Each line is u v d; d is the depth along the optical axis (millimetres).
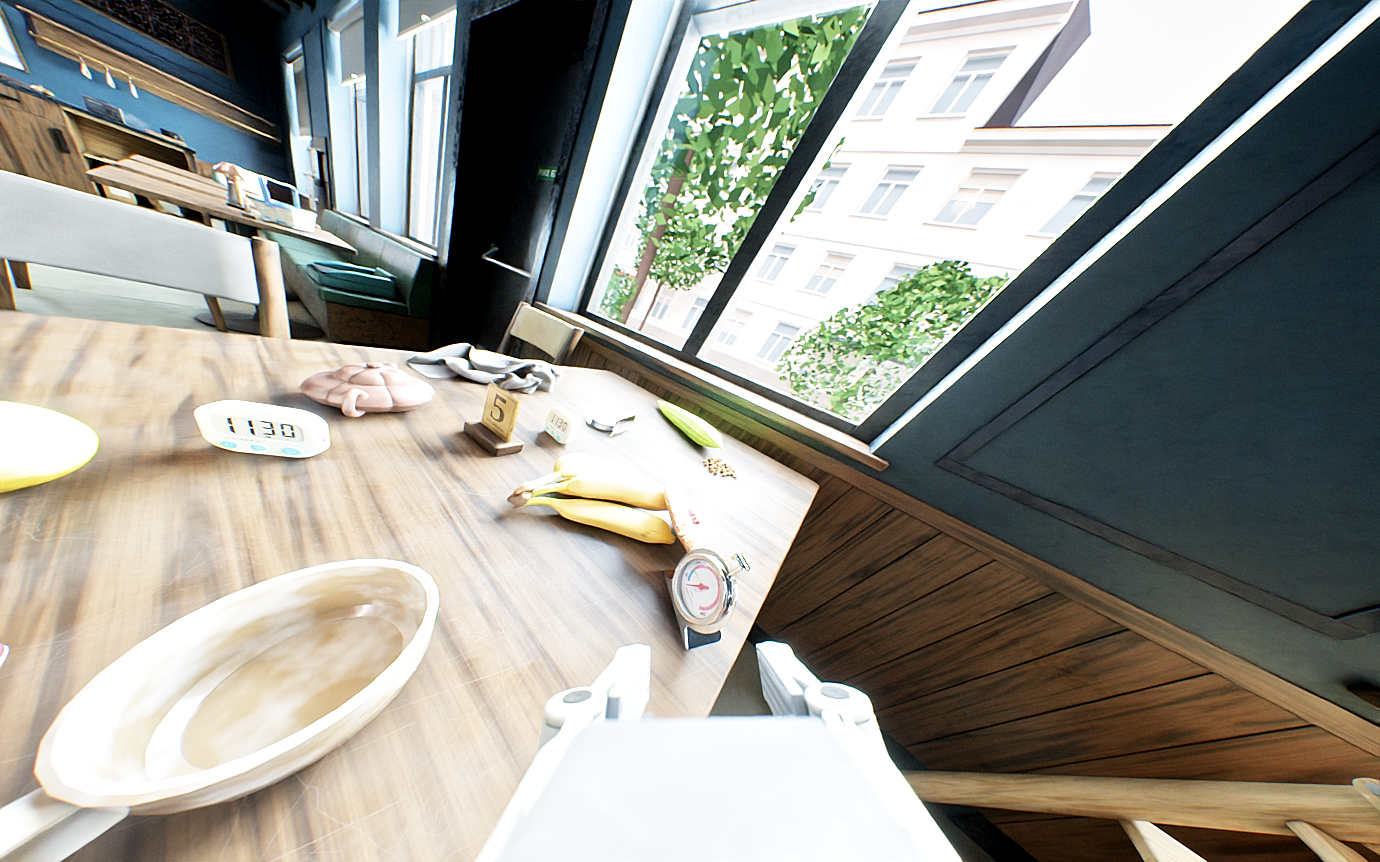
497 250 1663
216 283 550
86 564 144
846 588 698
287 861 98
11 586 130
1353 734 372
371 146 2034
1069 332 453
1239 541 399
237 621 121
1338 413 350
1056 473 484
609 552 264
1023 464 503
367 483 243
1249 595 398
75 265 469
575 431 398
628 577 247
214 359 320
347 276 1515
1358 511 352
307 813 106
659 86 925
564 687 165
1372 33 310
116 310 1296
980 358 517
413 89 1864
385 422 322
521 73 1344
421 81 1789
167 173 1665
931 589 603
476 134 1385
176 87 3178
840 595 708
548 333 1064
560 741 60
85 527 157
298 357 381
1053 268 544
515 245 1599
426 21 1486
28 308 1118
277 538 183
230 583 156
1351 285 335
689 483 435
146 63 3021
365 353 458
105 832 92
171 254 511
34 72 2752
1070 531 485
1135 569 453
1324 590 371
